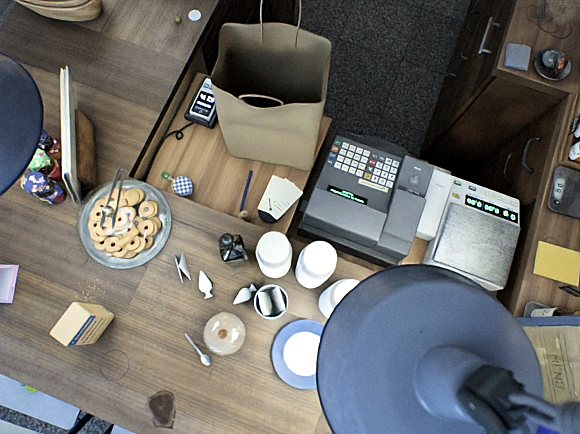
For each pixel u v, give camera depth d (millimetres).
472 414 385
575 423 261
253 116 960
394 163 1248
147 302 1094
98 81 1247
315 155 1286
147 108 1228
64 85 1018
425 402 475
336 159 1240
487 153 1814
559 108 1357
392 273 591
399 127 2294
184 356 1062
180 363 1058
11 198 1159
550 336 911
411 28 2447
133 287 1102
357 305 556
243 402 1037
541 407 303
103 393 1039
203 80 1312
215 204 1247
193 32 1290
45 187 1057
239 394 1041
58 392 1039
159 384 1046
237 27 931
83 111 1223
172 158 1281
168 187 1258
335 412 535
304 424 1026
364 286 589
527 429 378
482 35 1730
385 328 508
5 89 599
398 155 1290
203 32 1298
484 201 1294
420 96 2341
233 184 1262
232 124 1063
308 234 1264
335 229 1169
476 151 1832
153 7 1311
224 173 1270
